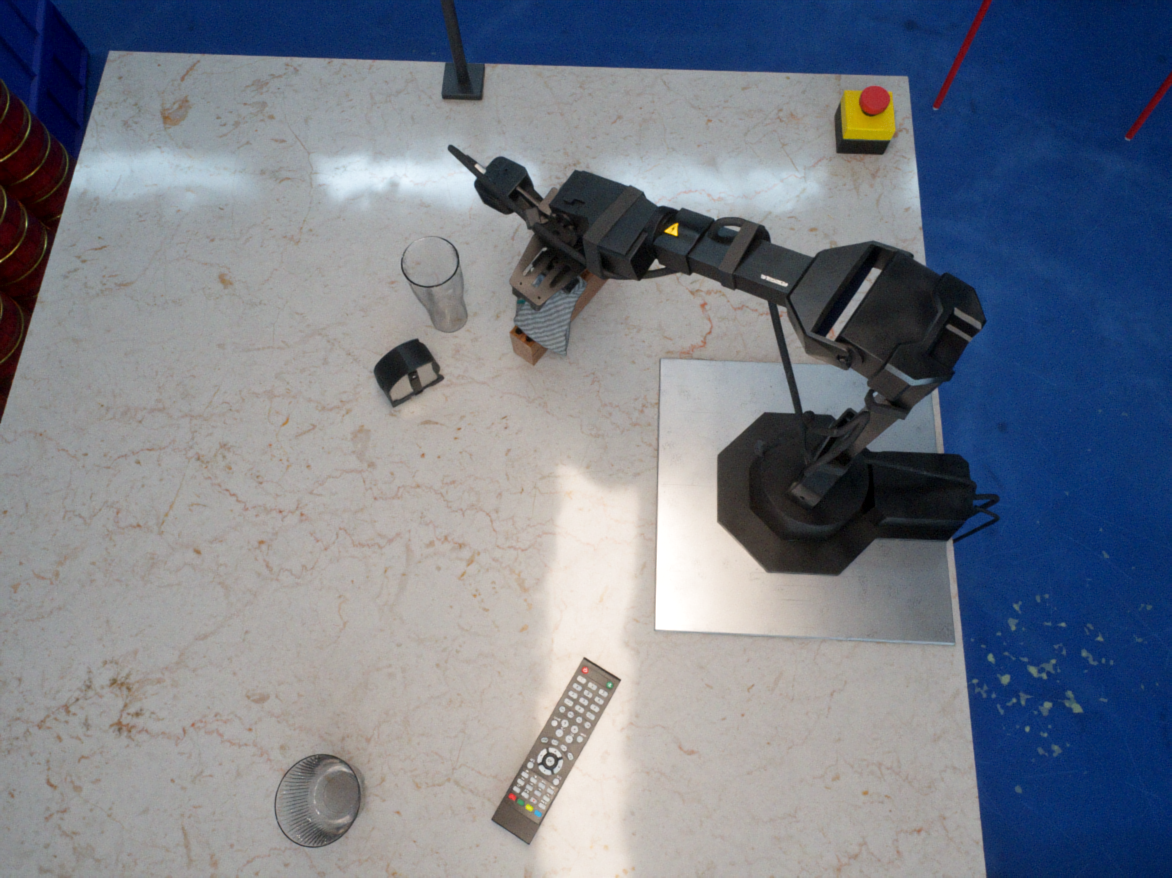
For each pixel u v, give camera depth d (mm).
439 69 1264
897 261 630
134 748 952
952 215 2067
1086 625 1741
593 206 746
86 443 1073
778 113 1232
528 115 1235
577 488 1047
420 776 939
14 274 1528
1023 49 2233
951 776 935
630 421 1076
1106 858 1599
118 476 1058
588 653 982
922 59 2225
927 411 1066
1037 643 1730
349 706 965
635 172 1201
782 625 980
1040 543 1798
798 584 996
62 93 2114
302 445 1069
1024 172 2106
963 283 621
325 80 1259
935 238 2047
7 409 1089
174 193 1195
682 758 943
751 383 1081
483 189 853
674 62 2230
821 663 976
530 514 1037
